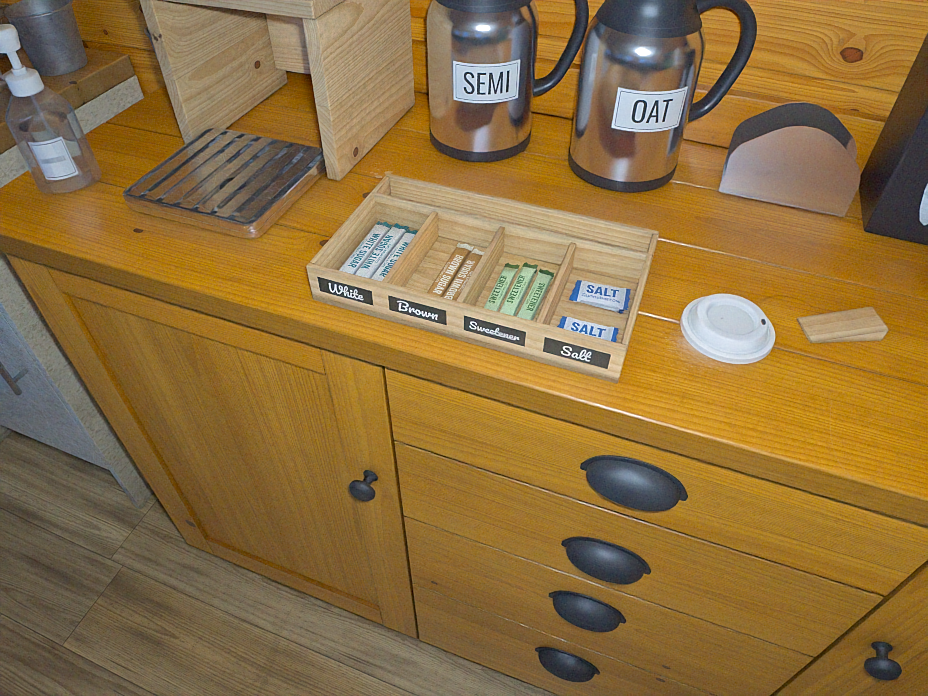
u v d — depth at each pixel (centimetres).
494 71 71.0
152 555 137.8
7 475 151.6
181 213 68.9
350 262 62.6
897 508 48.0
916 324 59.4
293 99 92.2
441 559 89.9
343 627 127.5
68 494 148.2
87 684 119.1
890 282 63.7
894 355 56.6
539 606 88.7
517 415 61.4
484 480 71.5
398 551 93.4
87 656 122.7
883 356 56.5
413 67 90.8
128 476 138.8
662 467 58.7
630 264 61.0
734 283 63.4
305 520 100.6
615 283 62.4
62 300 79.7
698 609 73.7
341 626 127.6
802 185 70.8
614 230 63.6
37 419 130.8
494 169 78.4
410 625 113.9
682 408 52.3
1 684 118.6
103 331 82.8
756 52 76.1
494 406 61.7
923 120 60.0
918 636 62.0
